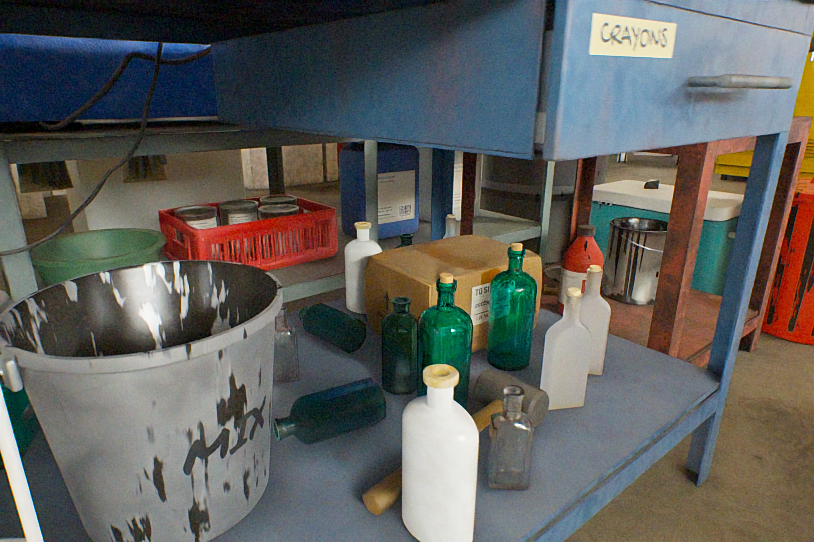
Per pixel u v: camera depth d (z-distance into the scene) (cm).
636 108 46.0
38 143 90.7
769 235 138.8
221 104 89.3
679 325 106.8
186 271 69.5
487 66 44.2
